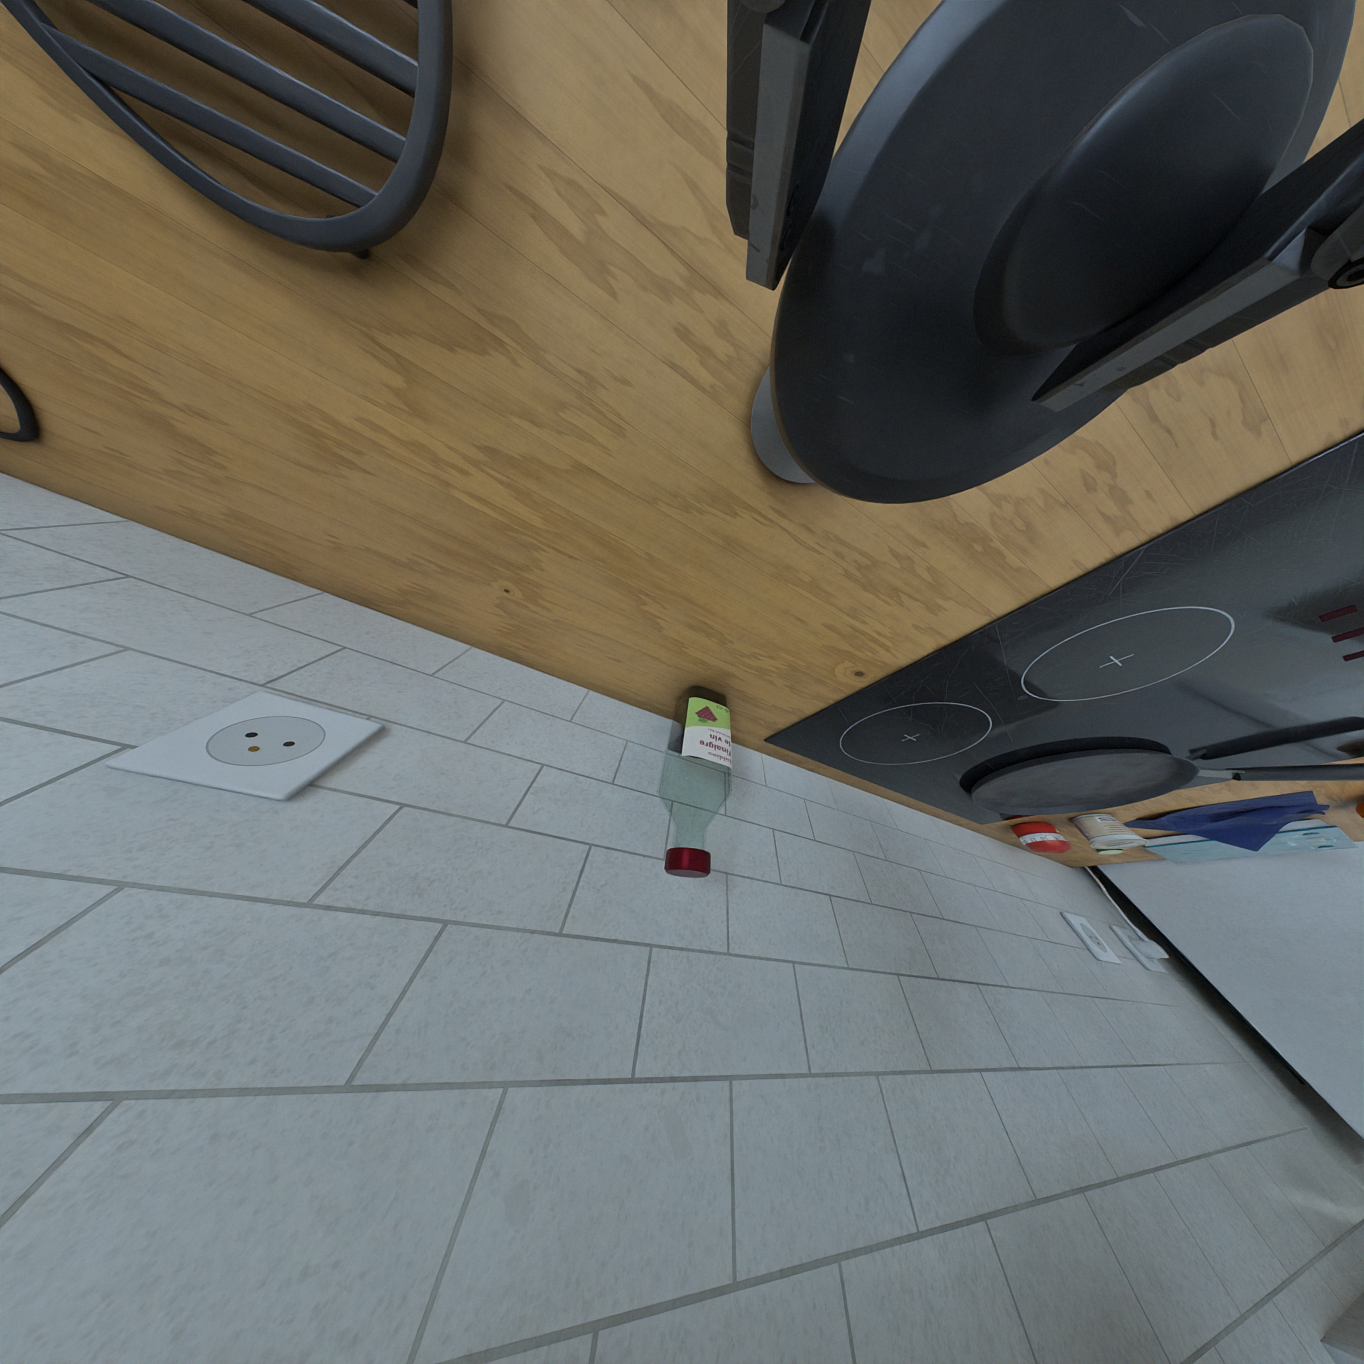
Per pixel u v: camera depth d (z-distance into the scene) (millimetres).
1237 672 315
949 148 60
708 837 346
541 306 173
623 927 247
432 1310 124
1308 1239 348
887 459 96
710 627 330
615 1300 142
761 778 467
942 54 54
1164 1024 515
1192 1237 288
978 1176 242
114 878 157
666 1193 169
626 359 186
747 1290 160
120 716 198
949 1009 338
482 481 242
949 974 372
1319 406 178
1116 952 614
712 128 132
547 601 321
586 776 328
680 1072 205
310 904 181
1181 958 700
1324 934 578
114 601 239
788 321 79
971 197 63
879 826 528
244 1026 146
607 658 377
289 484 255
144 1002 139
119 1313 102
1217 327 53
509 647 376
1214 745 403
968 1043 320
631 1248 153
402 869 210
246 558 311
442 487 247
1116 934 667
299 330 188
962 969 388
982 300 60
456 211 153
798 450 99
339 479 249
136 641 229
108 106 131
